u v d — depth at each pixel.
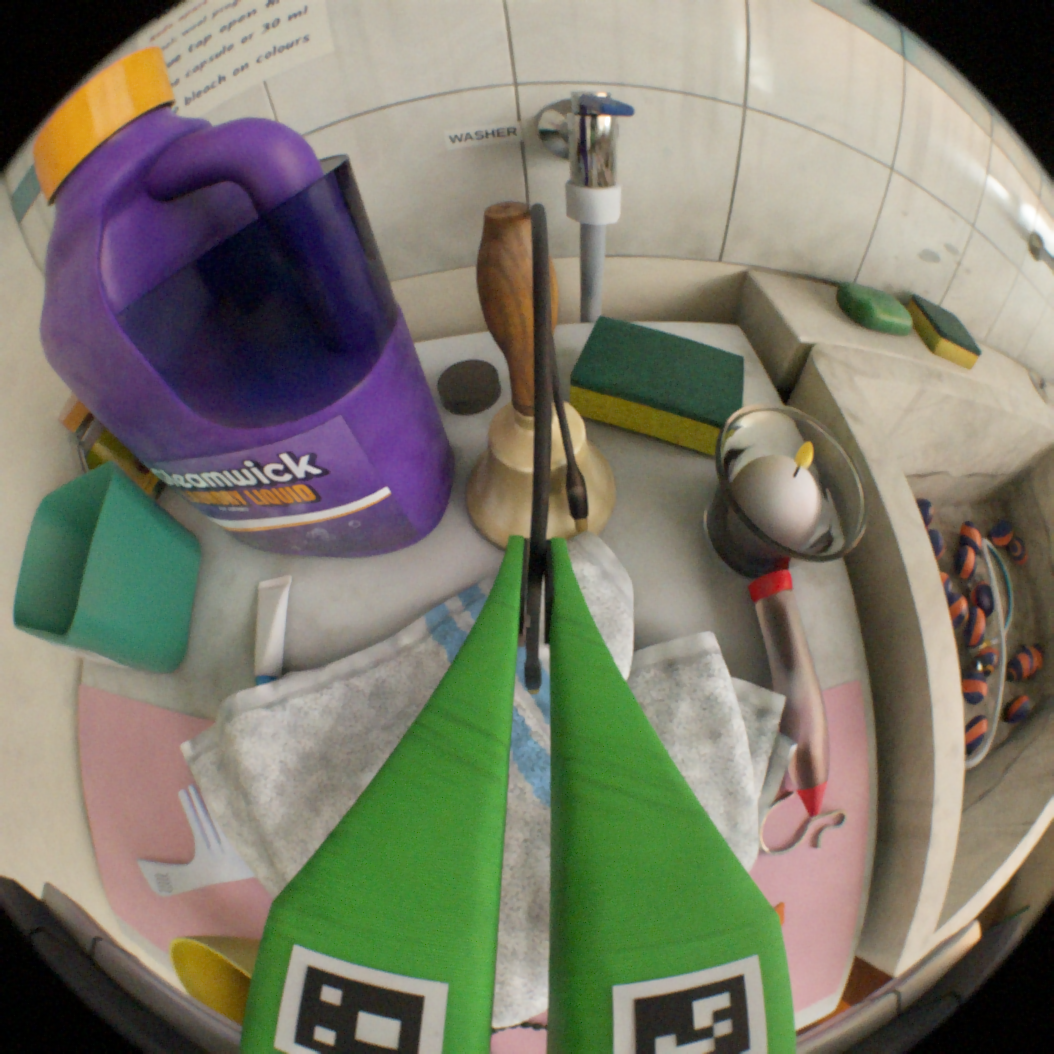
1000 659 0.273
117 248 0.054
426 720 0.051
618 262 0.296
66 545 0.200
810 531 0.171
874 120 0.095
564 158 0.202
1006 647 0.311
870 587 0.203
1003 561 0.357
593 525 0.219
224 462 0.138
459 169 0.210
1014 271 0.127
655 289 0.320
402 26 0.089
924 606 0.157
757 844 0.125
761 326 0.292
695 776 0.148
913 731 0.146
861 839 0.134
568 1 0.078
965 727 0.272
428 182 0.216
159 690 0.202
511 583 0.085
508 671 0.061
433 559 0.227
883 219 0.187
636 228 0.259
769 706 0.161
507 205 0.095
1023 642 0.301
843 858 0.132
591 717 0.053
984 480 0.347
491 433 0.191
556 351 0.286
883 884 0.121
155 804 0.166
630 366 0.231
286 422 0.125
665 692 0.170
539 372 0.084
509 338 0.129
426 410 0.186
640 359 0.233
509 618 0.074
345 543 0.207
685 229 0.255
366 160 0.190
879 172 0.144
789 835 0.146
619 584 0.194
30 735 0.132
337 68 0.111
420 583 0.222
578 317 0.352
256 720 0.156
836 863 0.131
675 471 0.237
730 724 0.154
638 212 0.245
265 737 0.152
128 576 0.164
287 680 0.176
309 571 0.230
